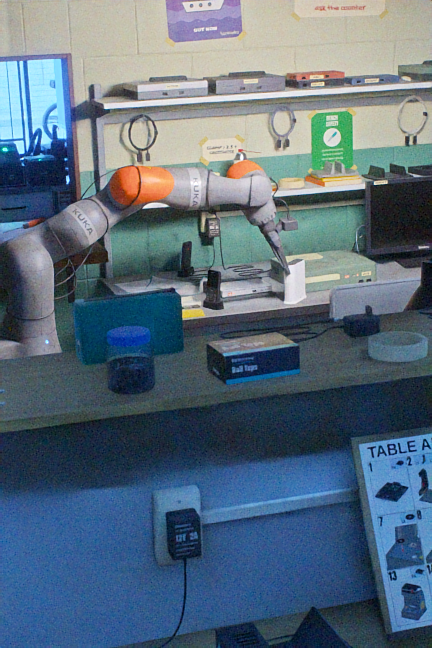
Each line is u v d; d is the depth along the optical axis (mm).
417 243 4484
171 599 1962
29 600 1892
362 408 1974
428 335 1995
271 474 1957
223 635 1861
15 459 1828
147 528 1918
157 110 4390
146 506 1908
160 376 1841
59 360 1943
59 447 1843
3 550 1859
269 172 4567
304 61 4497
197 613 1982
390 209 4423
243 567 1985
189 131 4440
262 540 1982
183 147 4449
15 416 1692
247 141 4513
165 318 1931
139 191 3680
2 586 1873
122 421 1861
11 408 1725
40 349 3638
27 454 1831
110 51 4288
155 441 1885
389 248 4456
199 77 4401
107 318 1898
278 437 1944
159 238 4509
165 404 1738
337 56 4529
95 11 4238
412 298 2593
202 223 4501
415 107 4668
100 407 1714
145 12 4288
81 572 1905
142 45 4313
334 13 4482
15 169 5805
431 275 2565
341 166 4465
